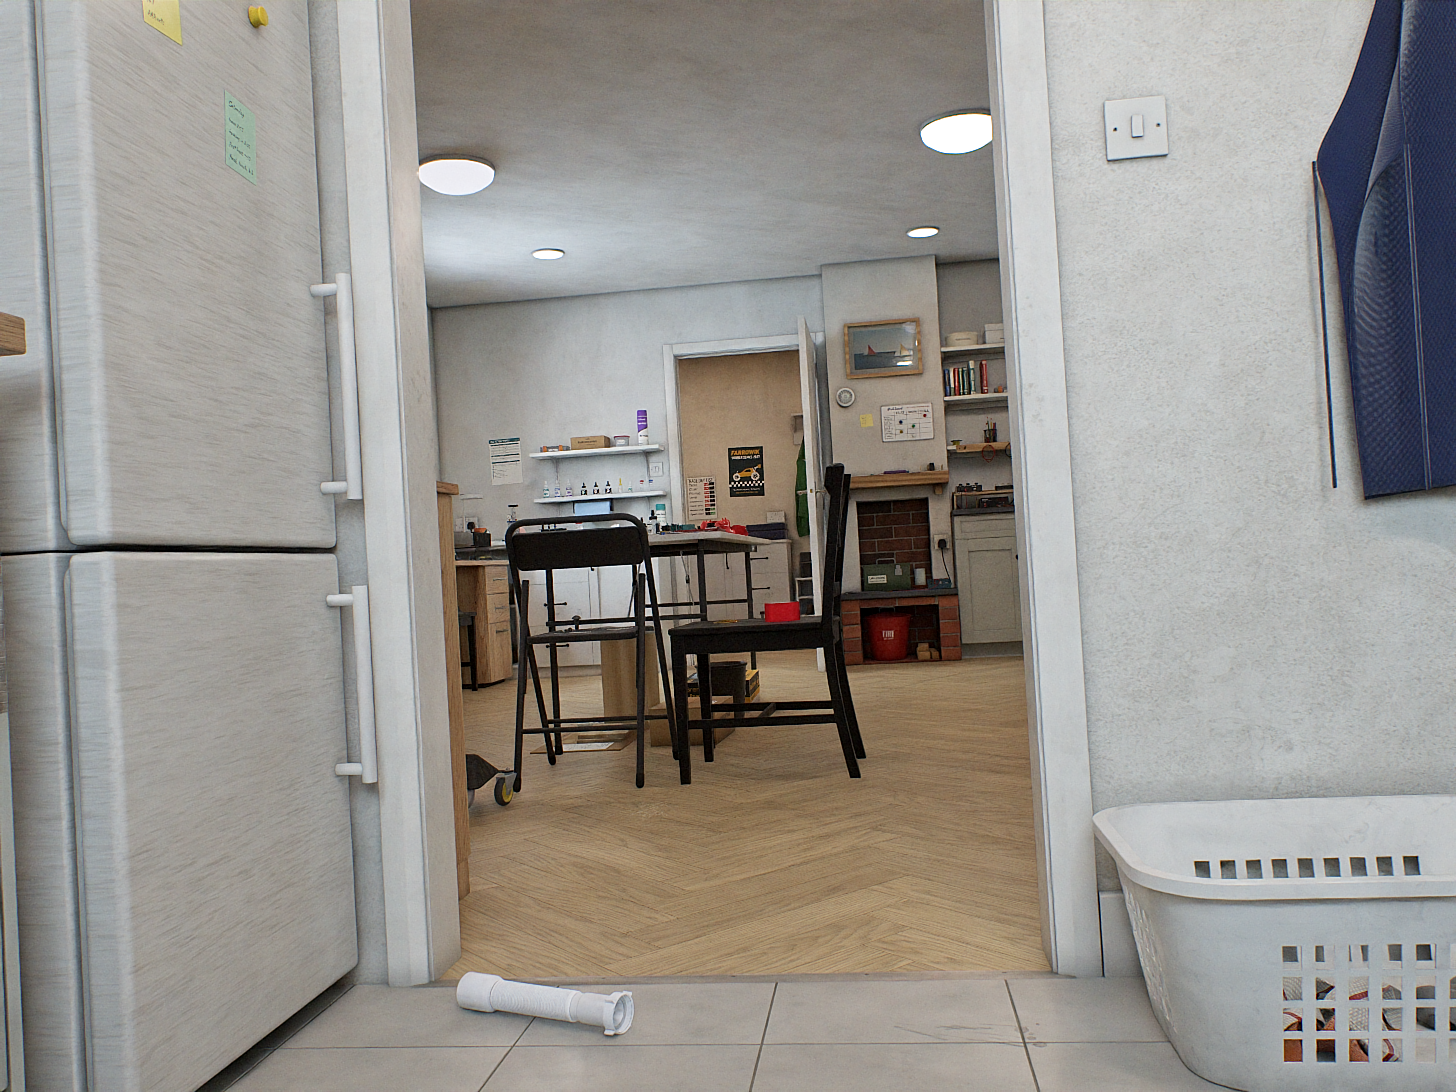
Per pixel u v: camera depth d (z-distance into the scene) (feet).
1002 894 6.978
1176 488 5.567
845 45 13.734
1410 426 5.325
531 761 13.094
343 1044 5.267
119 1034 4.168
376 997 5.844
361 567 6.066
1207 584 5.546
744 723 11.114
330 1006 5.756
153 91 4.631
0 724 3.837
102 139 4.301
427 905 6.009
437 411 25.574
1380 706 5.446
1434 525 5.424
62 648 4.234
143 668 4.351
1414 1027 4.184
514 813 10.236
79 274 4.214
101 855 4.183
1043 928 5.901
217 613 4.853
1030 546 5.652
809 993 5.555
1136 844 5.378
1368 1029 4.208
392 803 5.989
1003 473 24.064
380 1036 5.334
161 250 4.619
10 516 4.238
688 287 24.911
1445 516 5.419
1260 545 5.518
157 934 4.342
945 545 23.212
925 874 7.512
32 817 4.217
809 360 22.889
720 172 17.881
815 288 24.577
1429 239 5.299
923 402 23.503
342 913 5.781
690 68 14.117
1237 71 5.550
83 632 4.199
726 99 15.111
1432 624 5.421
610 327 25.113
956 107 15.835
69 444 4.213
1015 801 9.544
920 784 10.483
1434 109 5.282
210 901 4.686
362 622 5.776
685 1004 5.506
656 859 8.307
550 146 16.401
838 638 11.935
